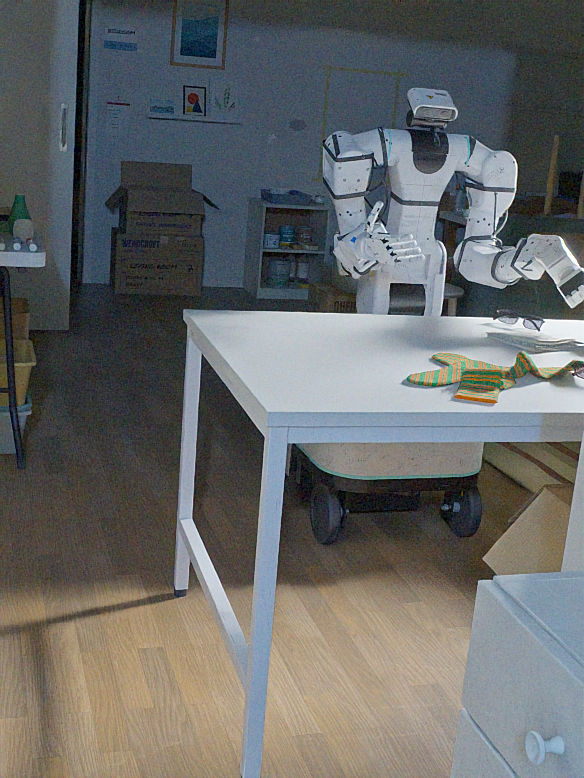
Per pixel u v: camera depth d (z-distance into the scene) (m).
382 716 2.270
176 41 6.813
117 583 2.789
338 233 3.094
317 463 3.105
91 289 6.866
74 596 2.697
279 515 1.848
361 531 3.270
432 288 3.143
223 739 2.141
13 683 2.277
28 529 3.081
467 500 3.210
